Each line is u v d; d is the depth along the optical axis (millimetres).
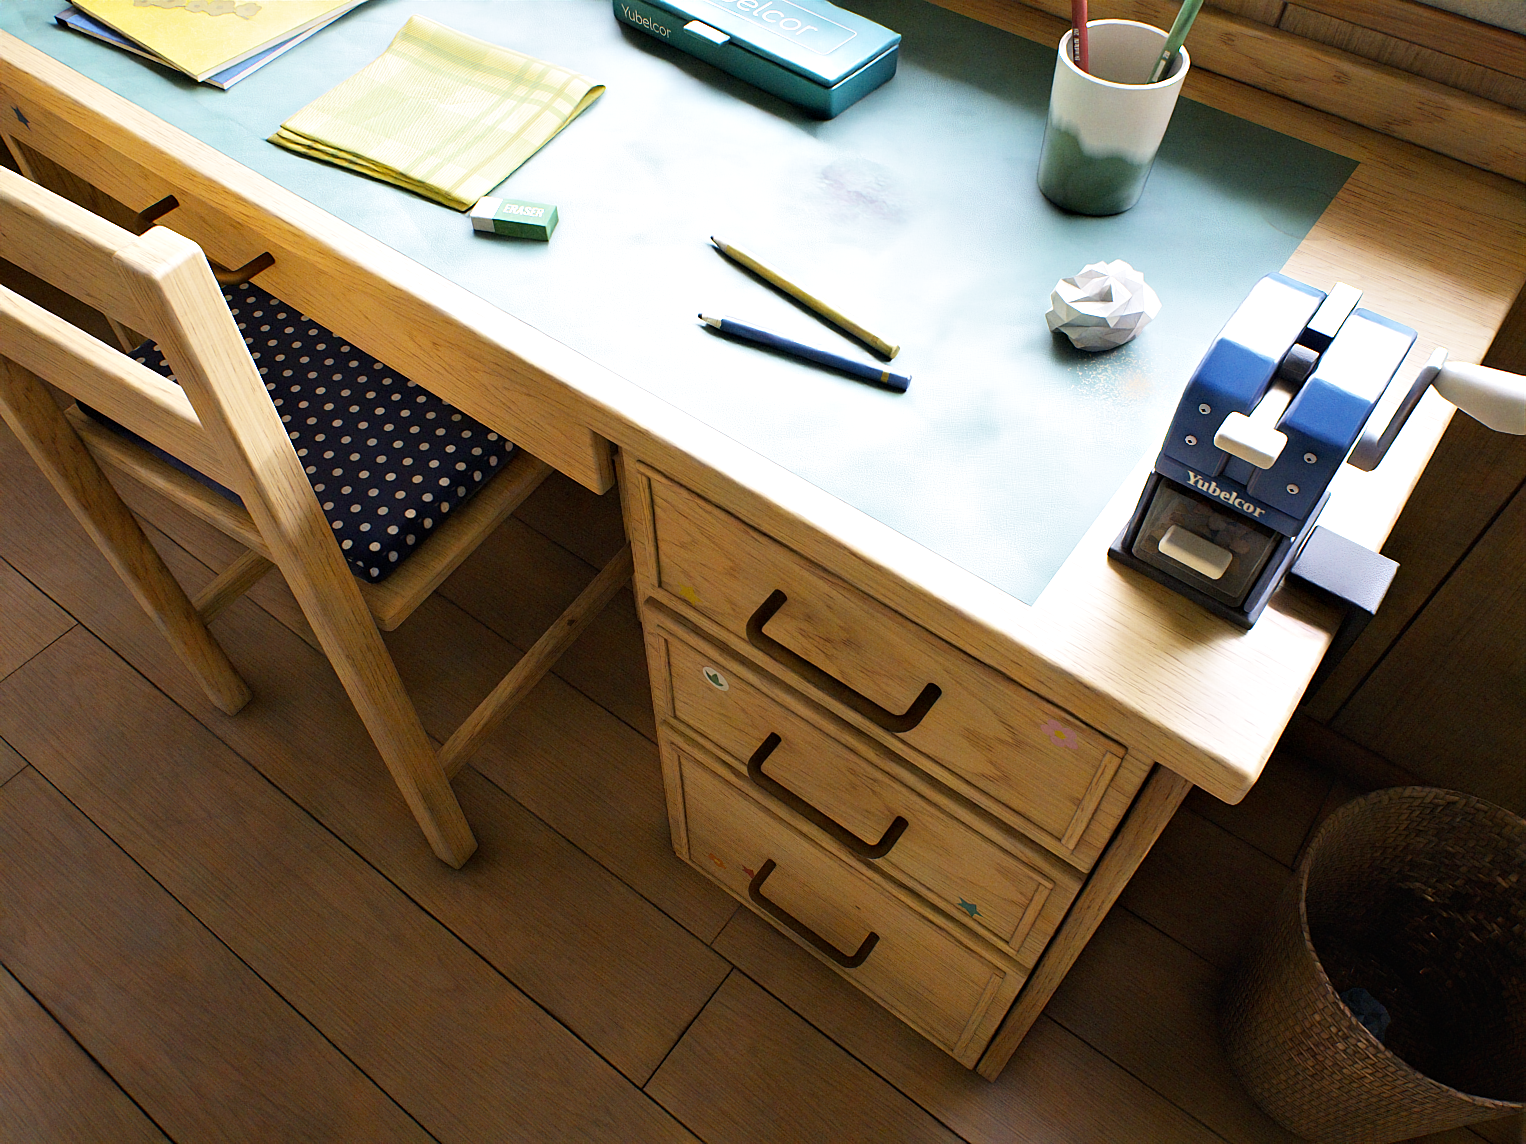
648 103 889
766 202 818
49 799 1351
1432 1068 1158
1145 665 594
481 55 900
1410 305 762
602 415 705
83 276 711
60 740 1396
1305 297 552
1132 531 616
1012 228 804
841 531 644
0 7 960
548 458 817
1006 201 822
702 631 867
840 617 715
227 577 1325
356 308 847
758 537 706
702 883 1301
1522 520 1032
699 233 797
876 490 661
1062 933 858
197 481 1025
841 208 815
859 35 886
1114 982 1241
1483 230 810
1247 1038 1126
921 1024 1132
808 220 807
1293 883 1019
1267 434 511
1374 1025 1142
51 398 1020
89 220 682
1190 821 1353
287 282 891
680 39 925
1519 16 793
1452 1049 1142
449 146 843
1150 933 1273
